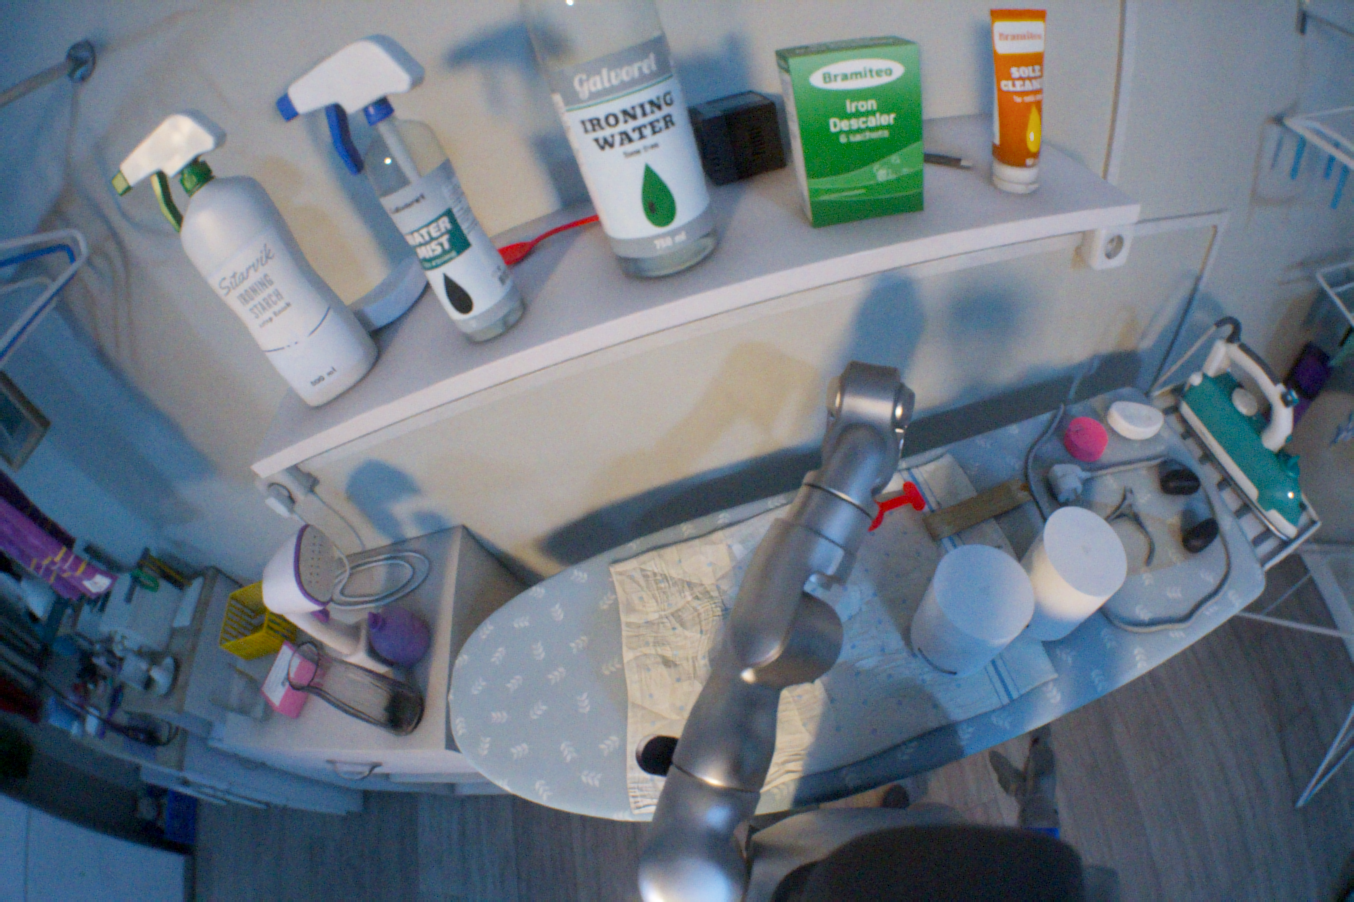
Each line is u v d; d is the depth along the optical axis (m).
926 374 0.744
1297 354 0.887
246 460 0.647
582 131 0.262
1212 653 0.981
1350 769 0.503
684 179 0.294
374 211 0.439
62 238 0.296
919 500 0.610
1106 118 0.437
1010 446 0.633
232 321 0.477
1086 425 0.590
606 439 0.748
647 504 0.881
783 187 0.394
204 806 1.354
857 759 0.456
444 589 0.767
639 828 1.189
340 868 1.180
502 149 0.426
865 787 0.441
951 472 0.632
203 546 0.788
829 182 0.313
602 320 0.328
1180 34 0.328
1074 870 0.107
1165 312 0.702
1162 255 0.603
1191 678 0.972
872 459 0.345
